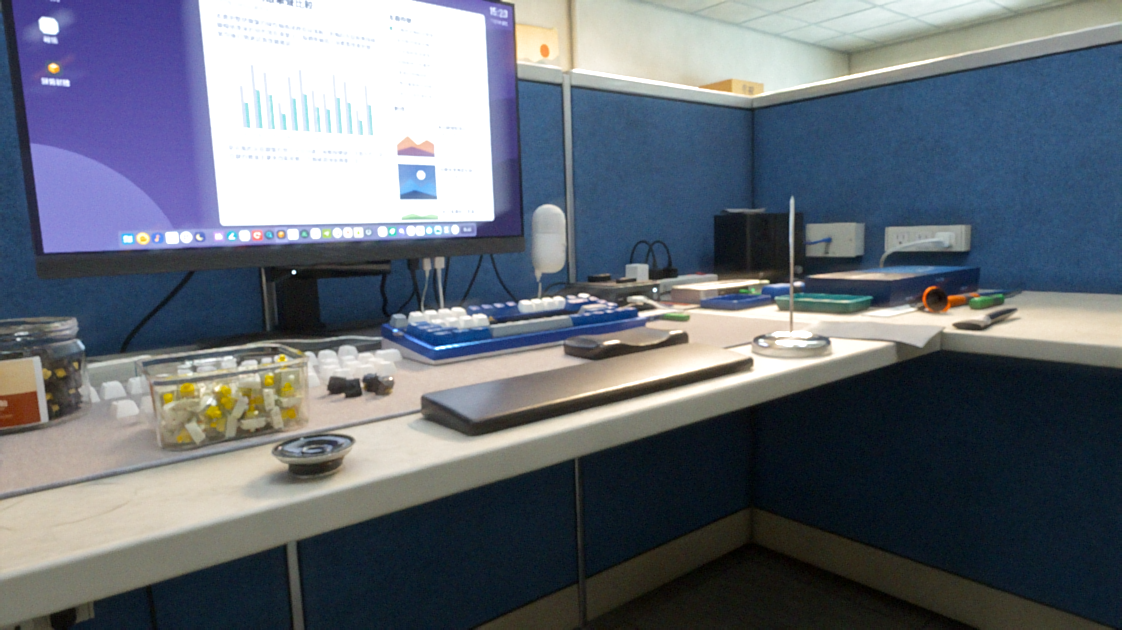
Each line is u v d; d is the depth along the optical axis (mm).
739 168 1755
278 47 832
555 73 1370
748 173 1779
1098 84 1217
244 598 1079
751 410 1867
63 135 706
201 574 1038
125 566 336
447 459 446
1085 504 1299
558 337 844
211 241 802
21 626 878
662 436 1653
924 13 6107
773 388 663
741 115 1743
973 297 1132
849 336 855
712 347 719
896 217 1512
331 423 528
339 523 402
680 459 1701
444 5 969
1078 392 1288
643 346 769
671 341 795
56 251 710
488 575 1367
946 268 1322
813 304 1106
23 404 527
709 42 6062
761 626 1548
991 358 1396
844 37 6816
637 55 5542
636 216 1542
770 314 1100
